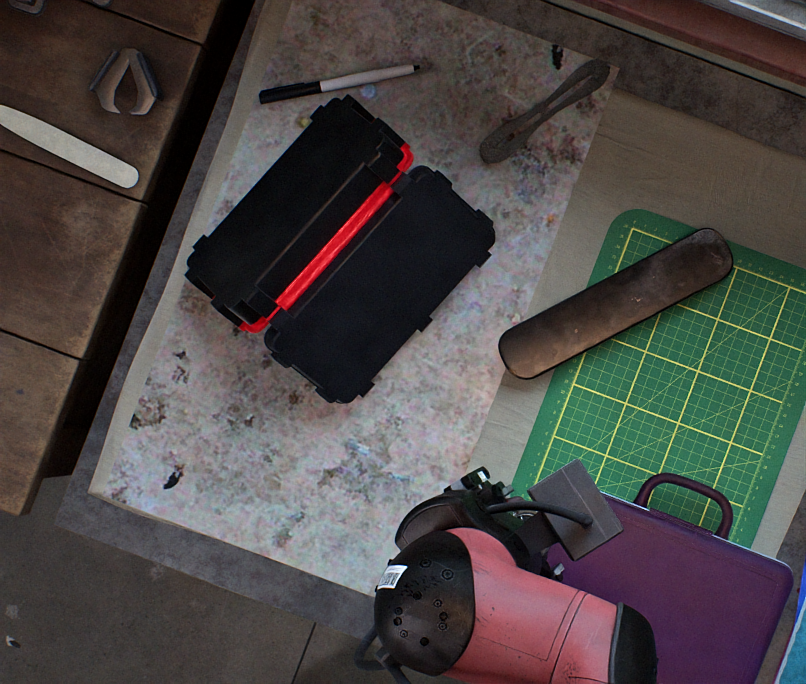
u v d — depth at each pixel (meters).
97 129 1.777
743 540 1.805
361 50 1.818
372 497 1.808
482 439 1.810
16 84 1.778
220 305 1.719
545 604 1.376
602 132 1.817
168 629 2.564
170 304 1.813
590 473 1.807
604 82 1.810
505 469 1.810
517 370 1.787
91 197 1.775
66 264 1.774
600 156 1.816
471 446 1.809
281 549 1.807
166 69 1.778
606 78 1.800
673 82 1.818
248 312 1.719
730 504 1.781
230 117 1.817
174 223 1.815
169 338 1.811
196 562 1.808
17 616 2.565
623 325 1.788
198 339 1.811
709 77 1.818
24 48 1.778
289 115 1.816
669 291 1.788
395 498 1.808
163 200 2.002
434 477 1.809
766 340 1.810
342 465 1.809
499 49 1.818
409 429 1.810
